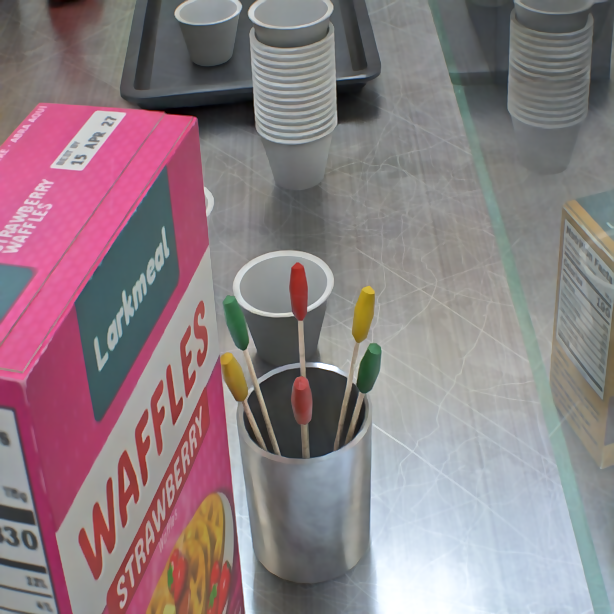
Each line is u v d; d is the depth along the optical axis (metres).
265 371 0.602
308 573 0.483
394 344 0.614
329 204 0.729
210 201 0.668
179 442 0.363
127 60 0.878
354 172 0.759
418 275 0.662
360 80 0.830
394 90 0.851
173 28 0.962
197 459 0.383
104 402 0.304
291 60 0.690
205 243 0.373
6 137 0.833
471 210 0.714
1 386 0.262
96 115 0.358
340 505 0.467
